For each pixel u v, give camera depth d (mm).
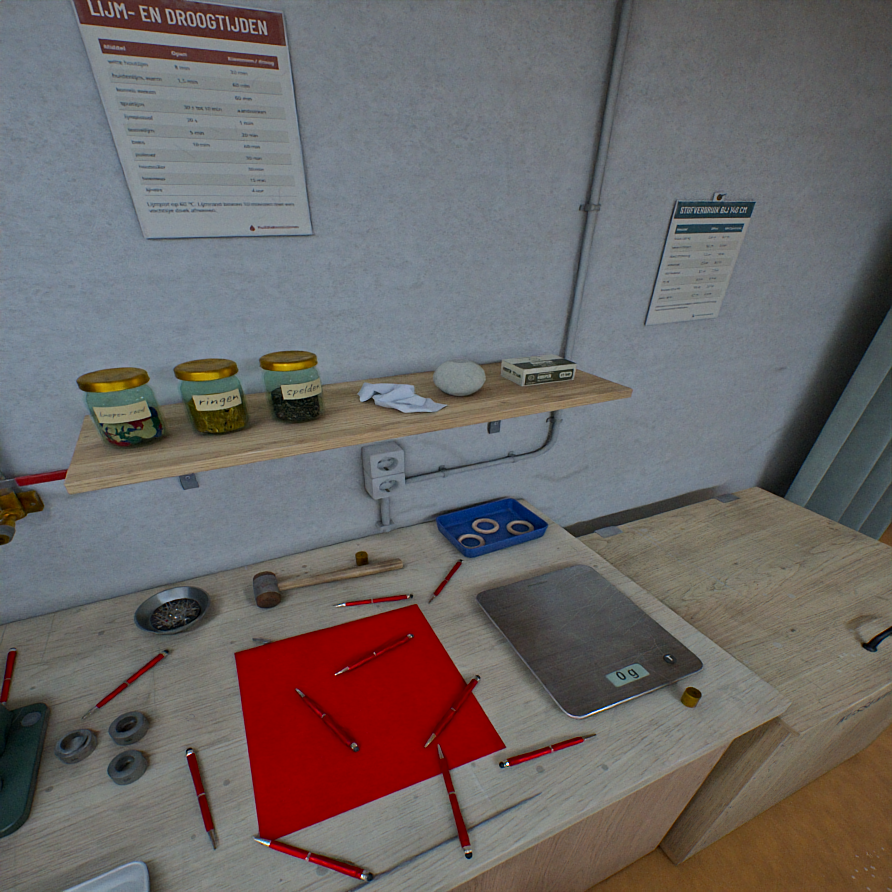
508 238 856
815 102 953
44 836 573
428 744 661
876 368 1309
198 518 913
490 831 574
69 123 570
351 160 700
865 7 887
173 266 685
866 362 1308
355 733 681
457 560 1022
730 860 1173
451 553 1043
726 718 700
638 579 1093
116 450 627
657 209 943
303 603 912
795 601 1029
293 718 702
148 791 617
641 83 803
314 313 795
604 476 1329
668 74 812
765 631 956
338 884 530
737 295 1156
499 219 832
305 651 807
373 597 925
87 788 620
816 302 1285
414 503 1107
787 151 990
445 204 784
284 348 807
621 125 827
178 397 782
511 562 1015
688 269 1047
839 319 1365
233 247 701
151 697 736
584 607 873
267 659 791
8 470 742
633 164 874
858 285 1316
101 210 623
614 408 1199
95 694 742
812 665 884
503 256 871
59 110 561
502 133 760
